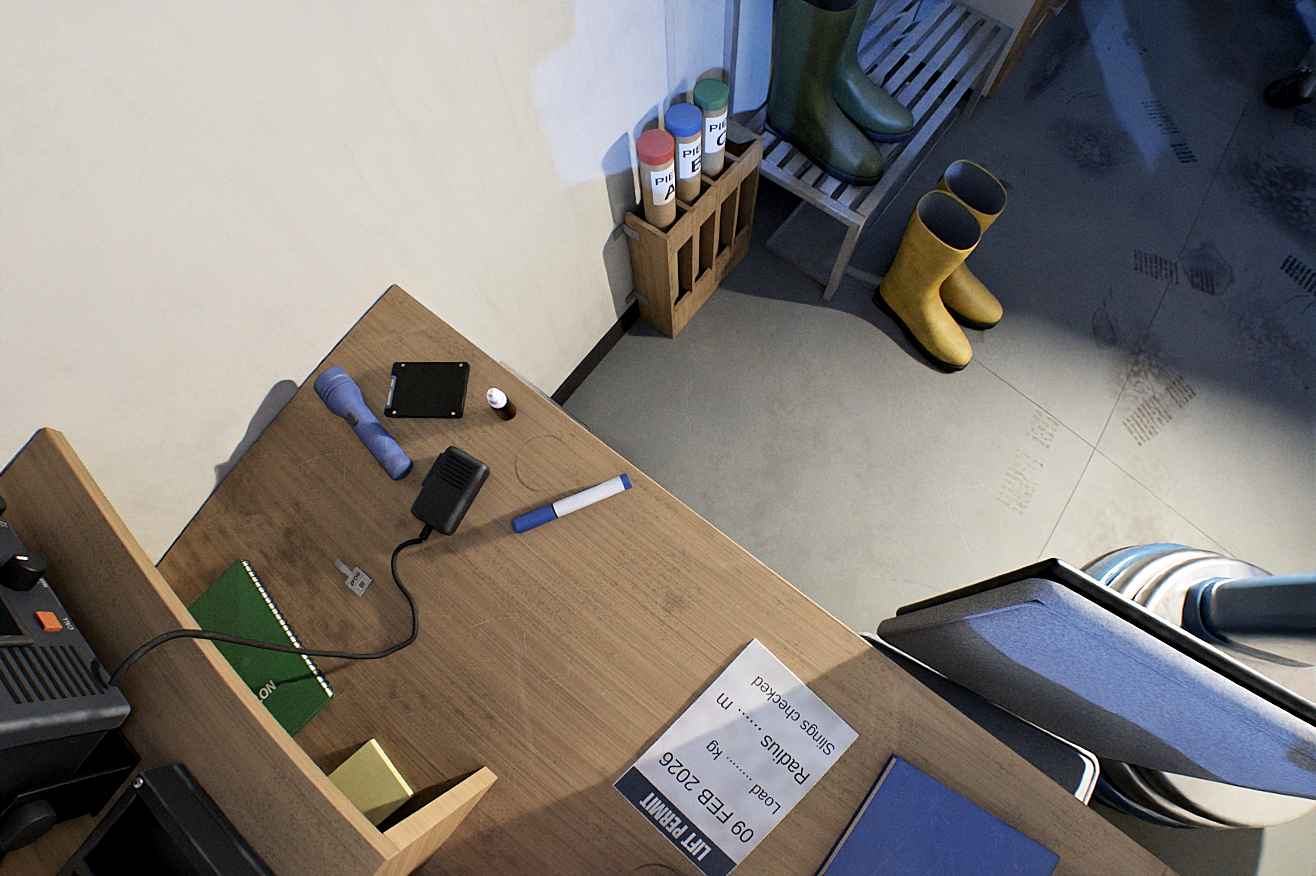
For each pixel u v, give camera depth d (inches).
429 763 23.52
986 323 57.11
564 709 23.94
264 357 25.85
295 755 14.85
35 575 14.09
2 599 13.02
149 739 14.93
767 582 24.94
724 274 60.68
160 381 21.65
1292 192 62.02
